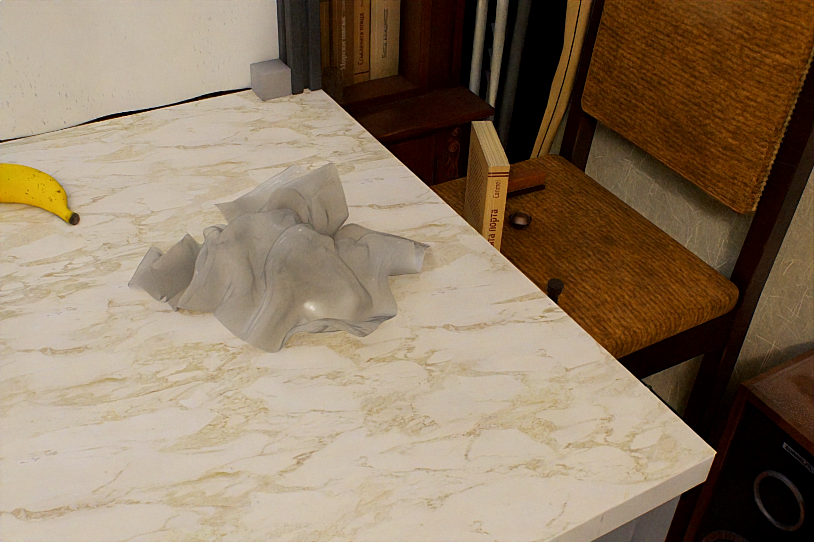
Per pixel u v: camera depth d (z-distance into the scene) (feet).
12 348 2.381
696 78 4.002
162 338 2.438
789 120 3.715
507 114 5.294
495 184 3.691
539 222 4.403
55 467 2.065
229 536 1.934
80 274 2.650
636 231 4.383
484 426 2.223
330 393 2.295
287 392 2.292
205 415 2.217
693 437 2.217
